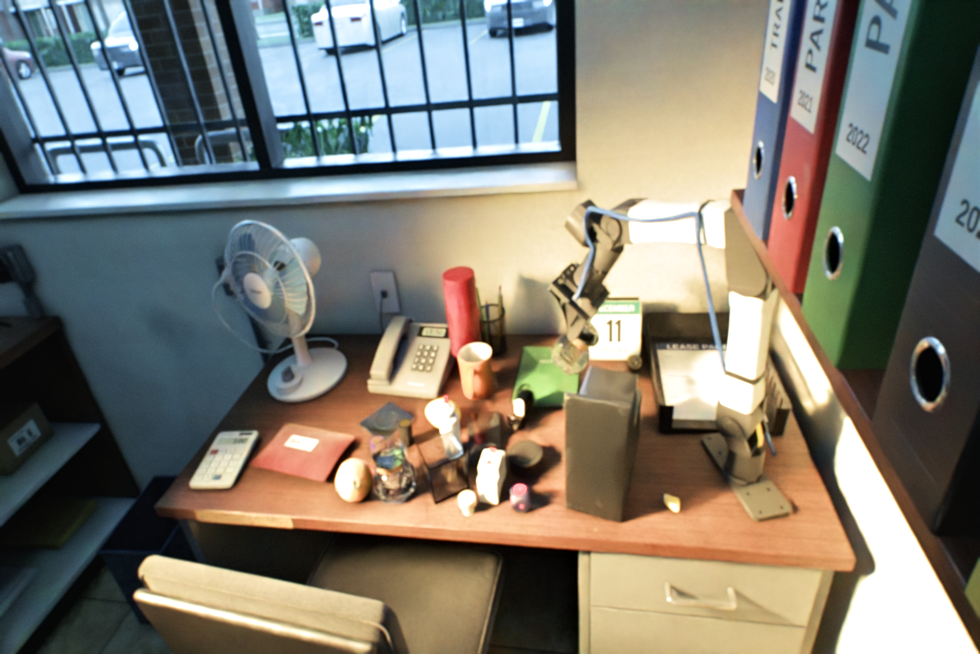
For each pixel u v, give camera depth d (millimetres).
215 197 1515
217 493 1168
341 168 1552
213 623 787
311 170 1570
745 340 922
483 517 1042
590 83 1220
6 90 1699
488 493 1055
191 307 1705
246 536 1418
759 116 575
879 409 337
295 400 1389
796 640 1025
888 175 335
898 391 316
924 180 334
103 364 1884
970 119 256
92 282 1728
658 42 1161
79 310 1791
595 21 1164
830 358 405
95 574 1998
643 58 1180
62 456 1866
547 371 1364
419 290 1536
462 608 1216
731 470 1034
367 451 1222
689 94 1196
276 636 755
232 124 1665
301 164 1586
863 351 390
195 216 1553
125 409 1968
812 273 438
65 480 2185
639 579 1024
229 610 779
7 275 1704
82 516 2085
